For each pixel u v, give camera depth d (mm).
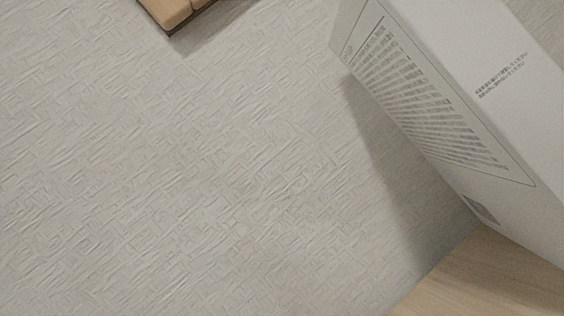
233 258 240
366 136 257
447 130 156
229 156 244
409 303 229
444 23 112
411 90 157
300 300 243
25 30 233
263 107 249
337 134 255
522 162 117
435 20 112
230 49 249
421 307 218
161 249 234
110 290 229
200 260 237
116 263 230
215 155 243
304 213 248
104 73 238
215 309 236
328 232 249
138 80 240
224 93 247
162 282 233
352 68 227
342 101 257
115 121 236
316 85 255
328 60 258
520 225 171
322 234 248
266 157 247
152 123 239
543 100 112
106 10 241
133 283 231
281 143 249
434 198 260
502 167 134
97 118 235
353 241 251
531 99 112
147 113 239
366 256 251
